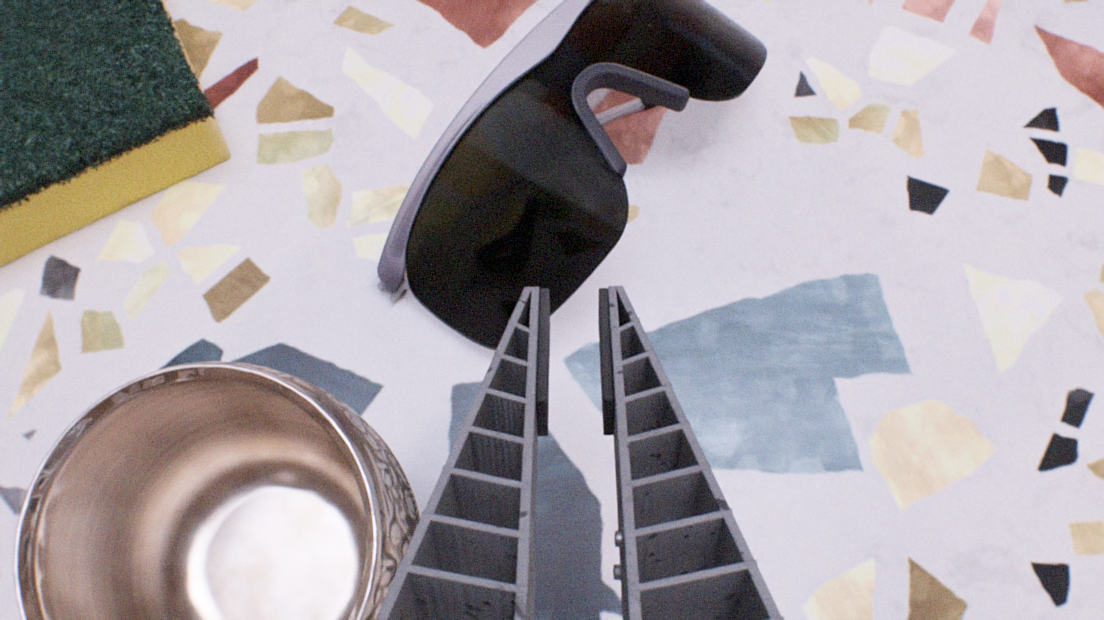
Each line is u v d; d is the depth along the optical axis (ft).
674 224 0.832
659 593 0.397
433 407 0.761
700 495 0.460
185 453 0.661
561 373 0.777
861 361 0.793
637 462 0.482
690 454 0.468
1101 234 0.853
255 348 0.771
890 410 0.779
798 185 0.853
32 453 0.728
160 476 0.653
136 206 0.813
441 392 0.766
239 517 0.695
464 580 0.399
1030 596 0.725
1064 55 0.930
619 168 0.719
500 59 0.887
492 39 0.896
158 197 0.818
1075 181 0.873
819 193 0.851
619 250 0.820
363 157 0.842
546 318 0.562
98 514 0.597
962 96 0.902
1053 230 0.851
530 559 0.426
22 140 0.721
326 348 0.774
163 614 0.645
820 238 0.834
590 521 0.734
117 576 0.617
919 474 0.759
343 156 0.841
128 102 0.735
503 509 0.461
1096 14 0.955
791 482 0.752
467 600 0.409
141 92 0.741
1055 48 0.933
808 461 0.759
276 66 0.873
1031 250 0.842
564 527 0.731
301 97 0.862
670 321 0.798
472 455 0.492
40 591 0.492
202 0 0.899
